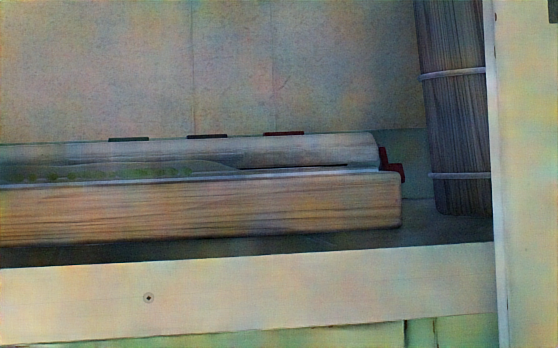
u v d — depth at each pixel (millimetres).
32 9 1222
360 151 1063
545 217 660
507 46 667
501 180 659
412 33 1297
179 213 799
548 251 658
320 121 1267
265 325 655
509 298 651
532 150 663
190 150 1039
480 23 911
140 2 1244
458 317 711
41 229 780
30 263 663
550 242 659
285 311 658
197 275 651
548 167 663
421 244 692
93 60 1229
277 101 1261
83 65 1226
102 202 790
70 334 634
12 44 1214
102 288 640
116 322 640
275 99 1261
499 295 664
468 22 918
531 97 666
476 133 914
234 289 654
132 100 1232
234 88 1253
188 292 649
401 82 1289
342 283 666
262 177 825
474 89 915
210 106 1246
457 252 680
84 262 659
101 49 1231
